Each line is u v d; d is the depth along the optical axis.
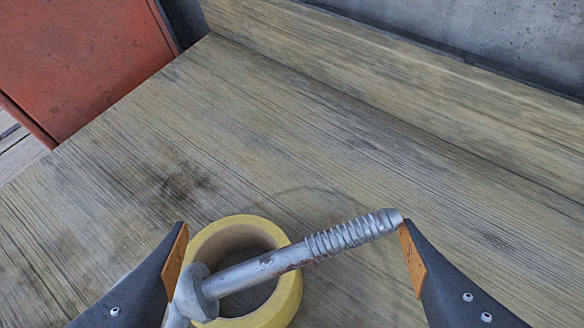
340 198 0.374
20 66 0.465
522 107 0.306
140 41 0.571
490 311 0.122
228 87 0.494
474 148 0.375
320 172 0.396
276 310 0.273
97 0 0.497
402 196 0.366
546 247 0.319
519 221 0.335
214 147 0.437
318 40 0.419
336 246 0.162
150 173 0.428
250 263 0.166
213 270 0.345
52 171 0.451
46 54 0.481
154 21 0.573
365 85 0.419
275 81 0.488
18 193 0.438
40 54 0.475
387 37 0.370
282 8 0.425
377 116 0.430
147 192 0.413
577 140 0.294
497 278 0.310
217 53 0.540
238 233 0.330
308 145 0.419
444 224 0.343
